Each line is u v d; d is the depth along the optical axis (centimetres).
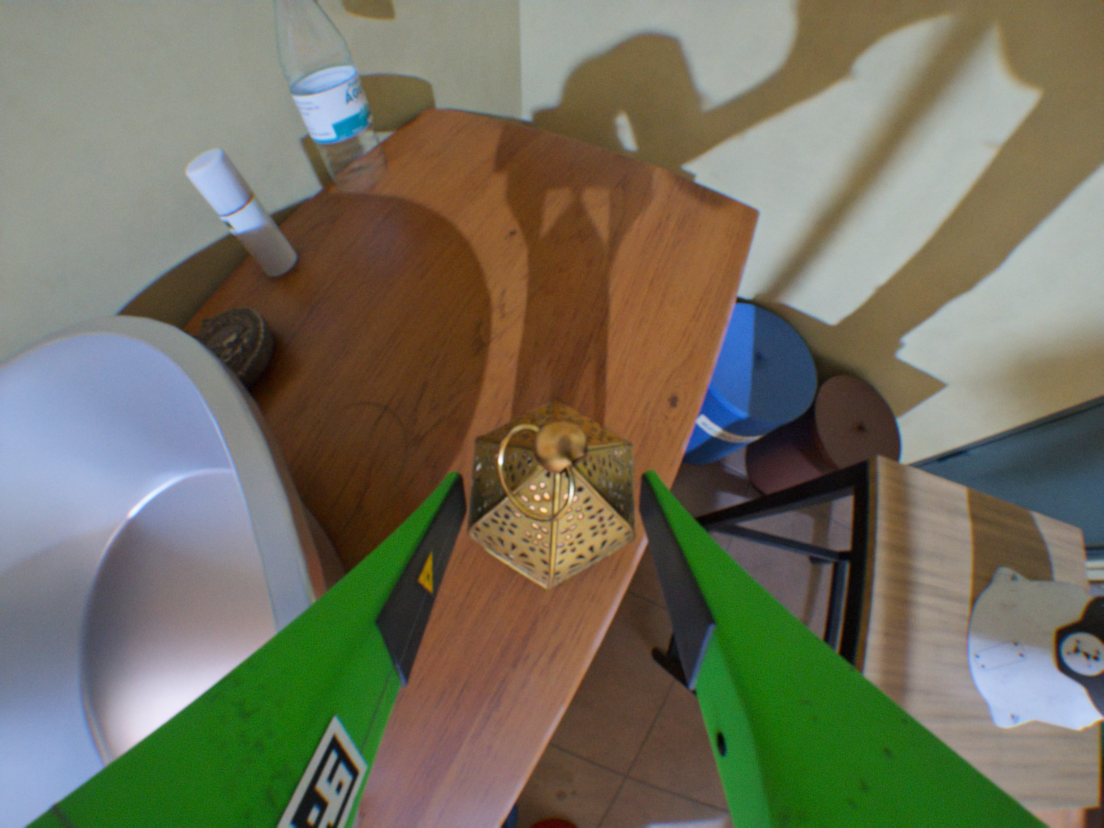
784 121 46.1
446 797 16.3
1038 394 53.1
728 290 30.6
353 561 21.3
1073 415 51.3
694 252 32.1
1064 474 64.8
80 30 12.1
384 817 15.5
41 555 15.3
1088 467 58.5
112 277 21.4
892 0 26.6
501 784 16.8
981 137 32.0
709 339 28.5
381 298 28.8
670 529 8.7
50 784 10.9
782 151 50.3
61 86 12.8
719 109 49.7
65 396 14.1
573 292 29.5
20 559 14.1
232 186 21.2
